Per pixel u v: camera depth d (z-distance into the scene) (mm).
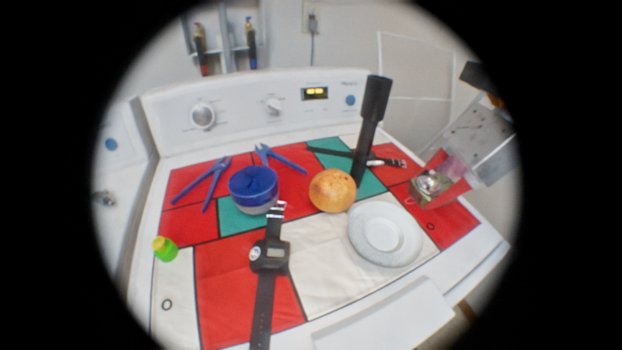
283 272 225
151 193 351
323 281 230
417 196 324
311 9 503
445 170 525
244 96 459
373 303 209
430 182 338
